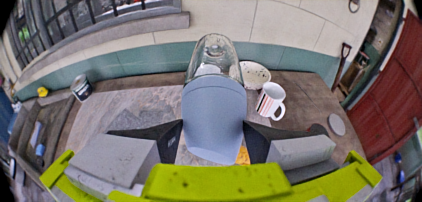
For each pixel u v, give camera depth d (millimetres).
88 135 352
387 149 555
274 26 479
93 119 398
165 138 70
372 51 1629
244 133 110
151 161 50
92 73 512
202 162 351
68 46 303
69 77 476
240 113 116
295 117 466
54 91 499
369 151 853
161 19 357
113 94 487
